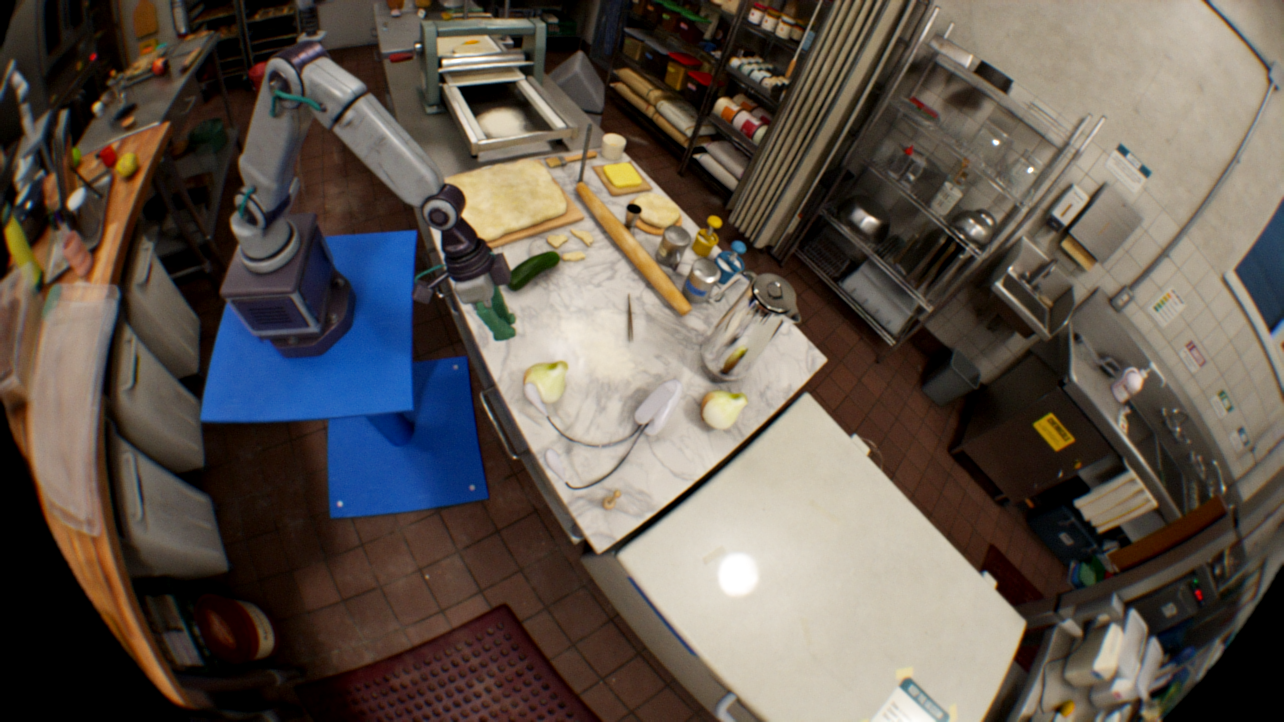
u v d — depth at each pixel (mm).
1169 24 841
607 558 617
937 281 1785
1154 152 1082
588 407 680
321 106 319
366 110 343
